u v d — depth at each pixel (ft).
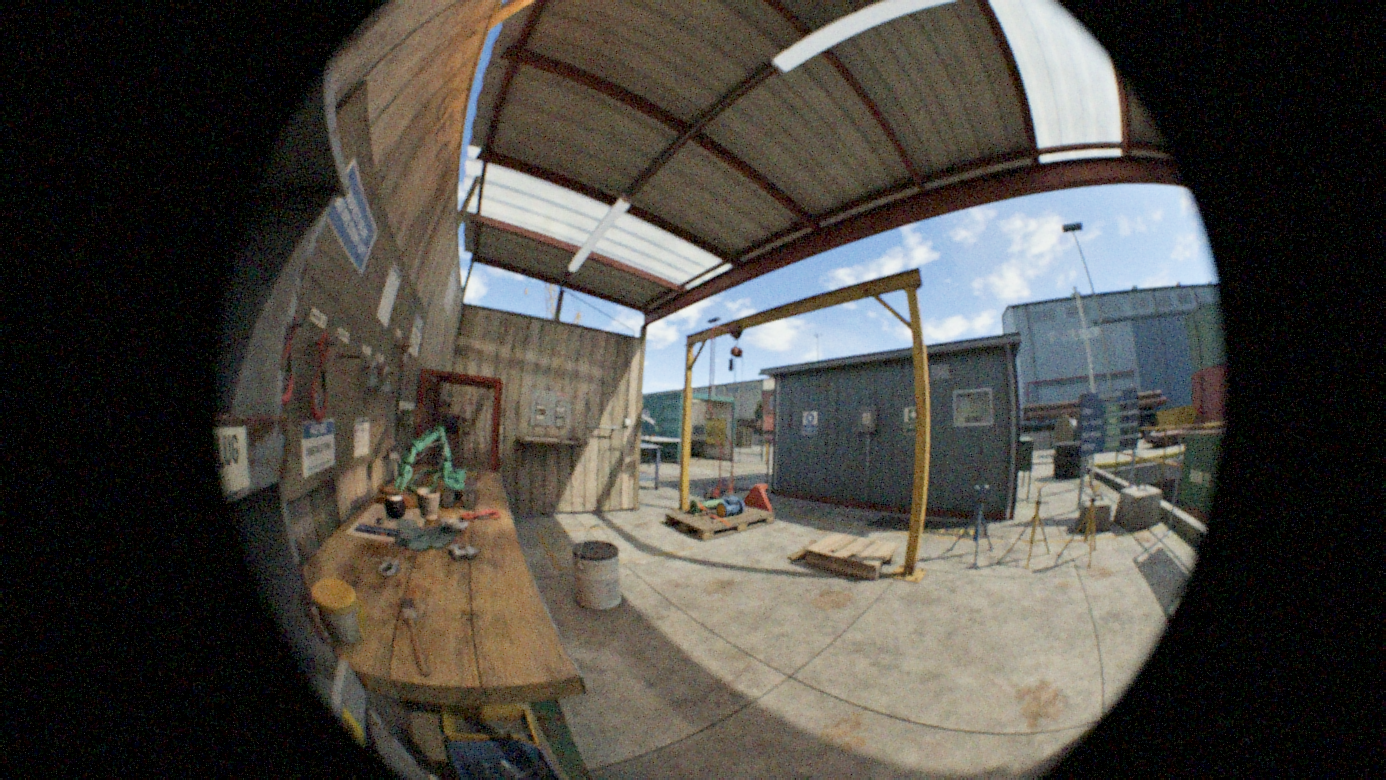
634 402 14.831
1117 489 6.469
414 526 1.831
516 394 11.218
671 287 12.791
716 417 42.530
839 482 16.263
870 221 6.936
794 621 5.426
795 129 5.310
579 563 5.564
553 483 11.884
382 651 0.421
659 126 5.561
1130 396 5.278
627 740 2.080
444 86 1.336
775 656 4.243
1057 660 1.395
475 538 2.155
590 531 10.519
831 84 4.023
